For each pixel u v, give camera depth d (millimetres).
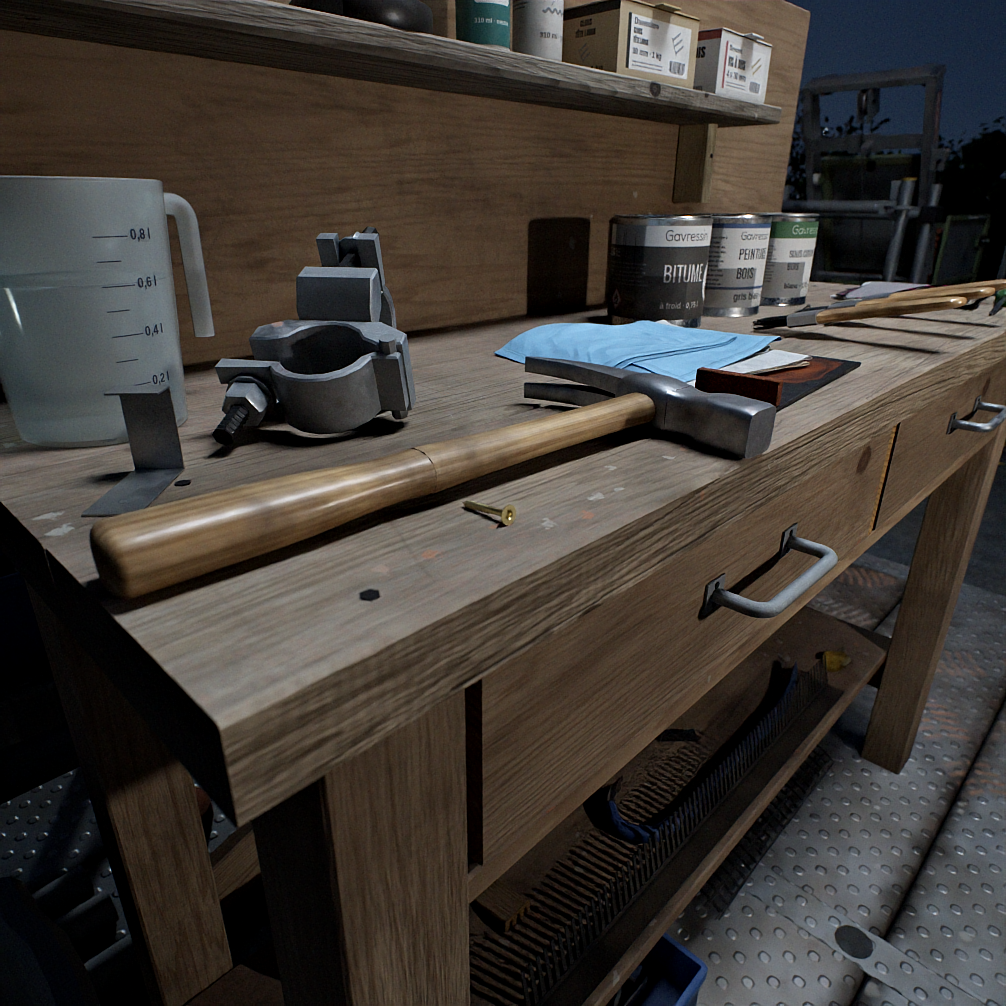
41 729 779
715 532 393
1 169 480
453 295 795
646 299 778
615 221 786
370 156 674
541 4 670
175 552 249
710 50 851
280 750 212
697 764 1023
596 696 383
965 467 1110
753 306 892
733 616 495
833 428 484
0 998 594
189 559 253
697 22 797
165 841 646
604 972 744
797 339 745
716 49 846
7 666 765
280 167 615
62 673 562
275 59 551
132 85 520
